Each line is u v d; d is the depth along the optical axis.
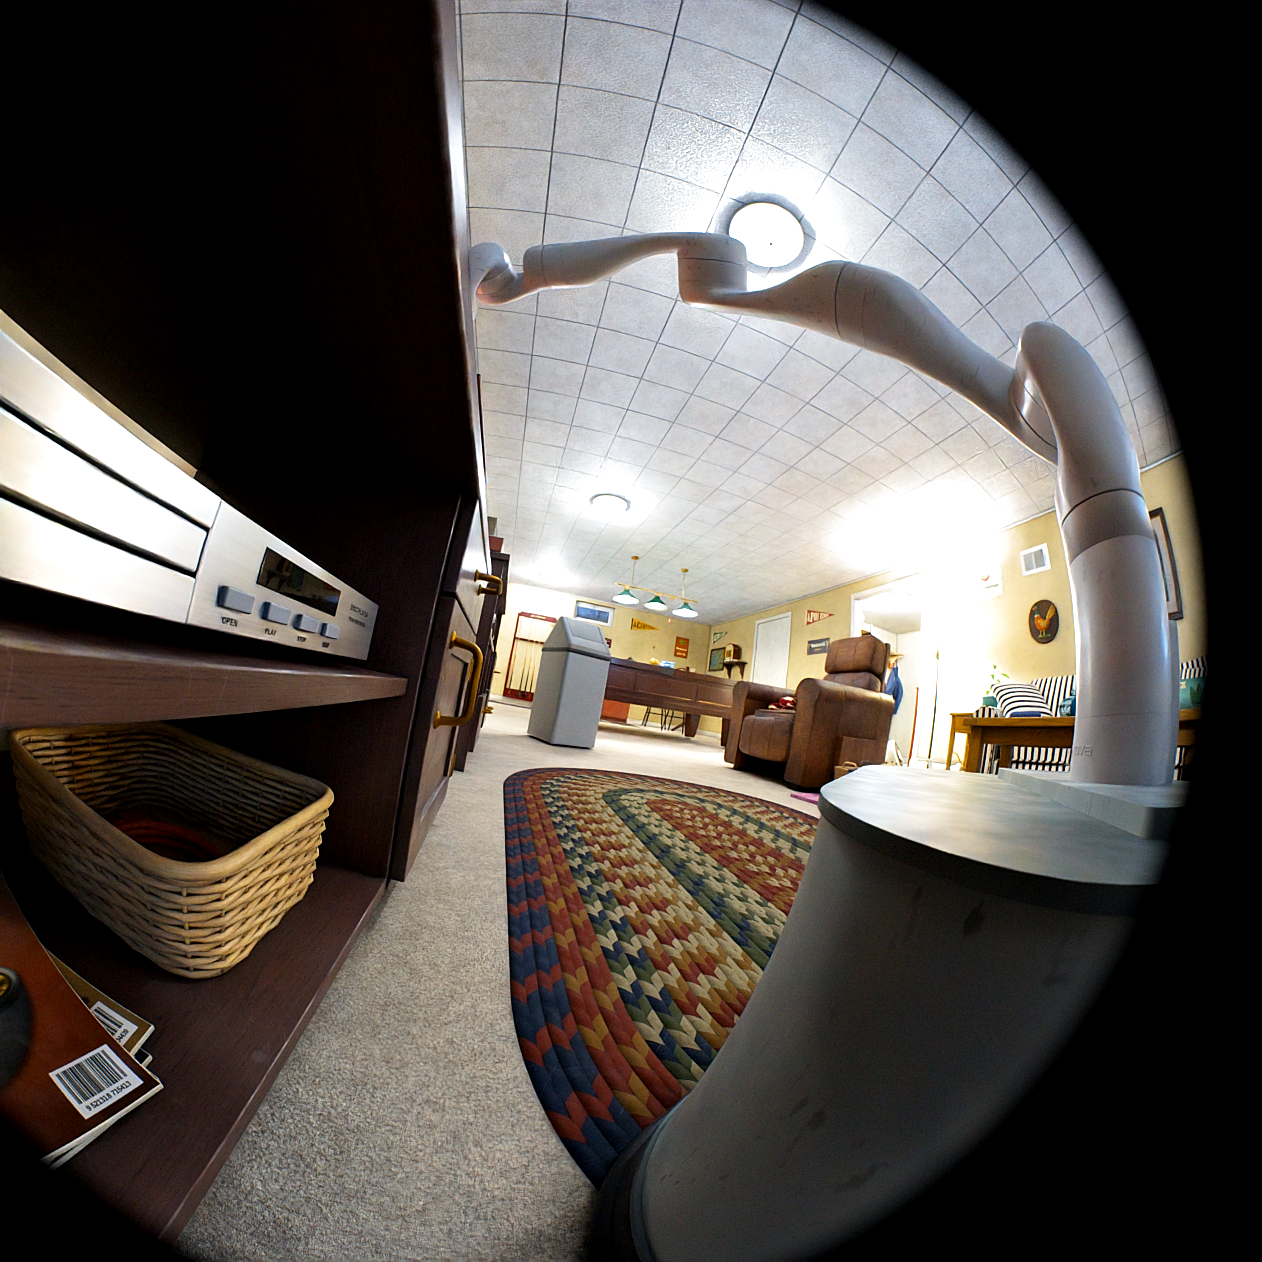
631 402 2.232
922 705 2.383
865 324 0.186
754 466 2.469
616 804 1.202
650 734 5.004
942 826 0.065
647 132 0.571
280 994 0.172
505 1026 0.260
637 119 0.524
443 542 0.438
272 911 0.237
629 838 0.879
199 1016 0.119
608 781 1.557
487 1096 0.169
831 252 0.749
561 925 0.464
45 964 0.064
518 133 0.674
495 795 1.115
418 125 0.069
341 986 0.268
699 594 5.809
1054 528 0.906
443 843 0.701
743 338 1.446
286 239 0.126
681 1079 0.178
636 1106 0.153
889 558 2.866
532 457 3.177
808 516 2.821
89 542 0.071
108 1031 0.060
